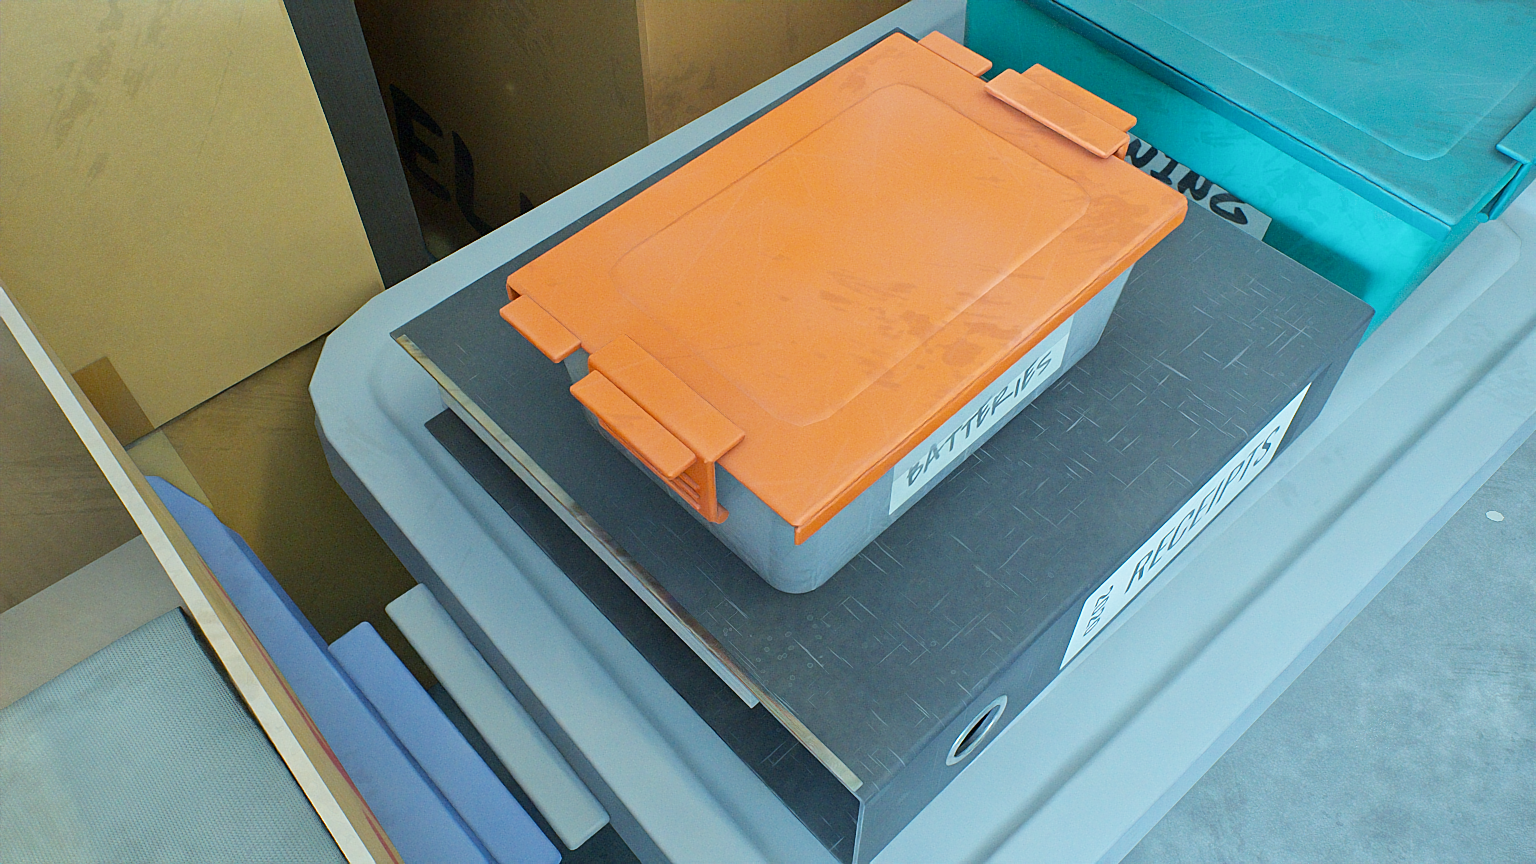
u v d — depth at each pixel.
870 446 0.393
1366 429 0.600
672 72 0.723
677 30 0.704
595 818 0.500
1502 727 0.952
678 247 0.446
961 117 0.489
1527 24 0.592
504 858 0.490
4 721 0.481
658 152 0.695
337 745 0.491
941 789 0.483
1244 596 0.545
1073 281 0.437
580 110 0.795
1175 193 0.464
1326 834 0.901
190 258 0.548
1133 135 0.623
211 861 0.459
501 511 0.563
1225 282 0.547
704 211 0.458
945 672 0.434
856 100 0.499
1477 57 0.576
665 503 0.478
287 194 0.563
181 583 0.291
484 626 0.523
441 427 0.583
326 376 0.598
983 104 0.497
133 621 0.519
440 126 0.993
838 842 0.474
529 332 0.424
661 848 0.472
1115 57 0.601
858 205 0.459
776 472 0.388
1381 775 0.928
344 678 0.510
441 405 0.597
